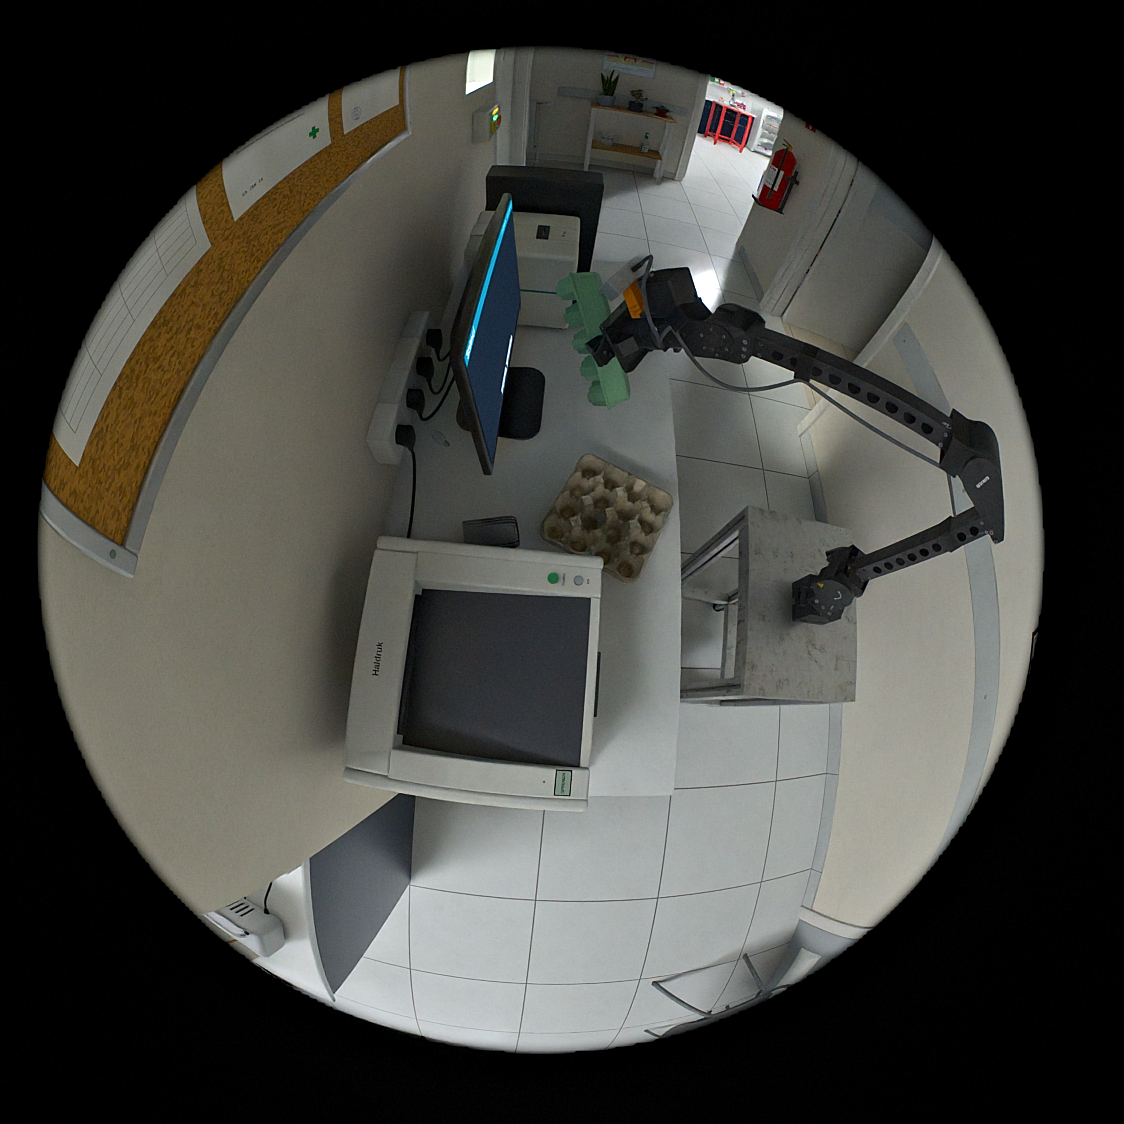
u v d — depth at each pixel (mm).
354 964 577
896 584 1206
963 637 835
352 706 533
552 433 935
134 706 215
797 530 870
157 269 161
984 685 674
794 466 1849
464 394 565
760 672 763
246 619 397
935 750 833
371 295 596
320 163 306
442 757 522
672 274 488
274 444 422
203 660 320
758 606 807
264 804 401
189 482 290
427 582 610
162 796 222
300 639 525
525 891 1218
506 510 868
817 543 863
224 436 331
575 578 609
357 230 483
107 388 159
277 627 464
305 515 518
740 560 884
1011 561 636
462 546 617
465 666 599
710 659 1532
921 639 1038
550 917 1183
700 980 1044
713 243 2492
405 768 513
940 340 875
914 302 956
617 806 1342
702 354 527
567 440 931
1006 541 665
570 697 566
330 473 578
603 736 734
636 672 775
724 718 1459
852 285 1768
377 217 528
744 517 906
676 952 1119
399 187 564
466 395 567
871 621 1323
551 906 1200
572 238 857
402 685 564
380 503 807
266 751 424
